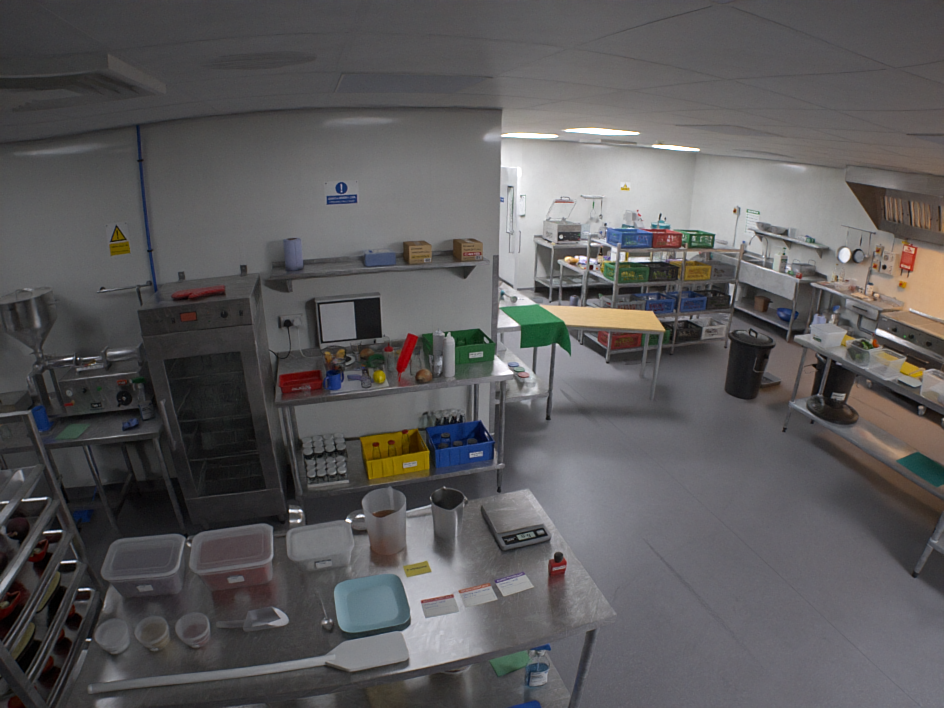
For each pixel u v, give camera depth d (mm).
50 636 1172
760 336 4689
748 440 4095
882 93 1174
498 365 3245
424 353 3421
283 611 1424
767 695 1917
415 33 1142
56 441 2389
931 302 4781
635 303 5528
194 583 1487
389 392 2921
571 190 8037
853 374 4122
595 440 4136
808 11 695
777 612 2379
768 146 4244
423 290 3438
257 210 2915
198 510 2796
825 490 3370
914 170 3612
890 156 2900
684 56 1219
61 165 2402
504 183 7143
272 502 2931
